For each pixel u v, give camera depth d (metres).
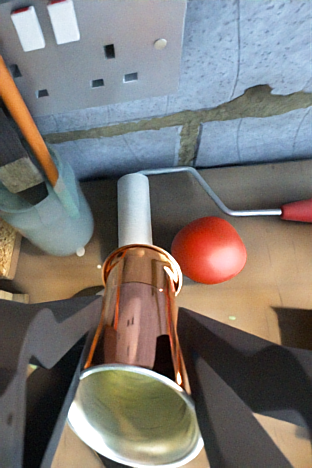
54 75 0.202
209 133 0.307
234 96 0.260
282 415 0.057
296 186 0.320
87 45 0.181
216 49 0.219
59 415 0.083
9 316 0.060
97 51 0.184
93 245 0.356
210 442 0.080
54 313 0.085
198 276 0.280
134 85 0.208
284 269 0.296
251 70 0.235
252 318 0.289
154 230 0.343
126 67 0.194
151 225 0.346
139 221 0.316
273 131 0.300
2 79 0.189
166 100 0.267
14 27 0.172
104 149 0.338
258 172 0.335
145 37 0.175
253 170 0.338
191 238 0.278
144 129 0.305
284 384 0.053
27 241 0.381
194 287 0.312
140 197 0.326
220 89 0.253
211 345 0.084
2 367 0.056
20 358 0.055
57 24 0.163
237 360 0.069
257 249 0.309
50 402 0.086
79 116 0.290
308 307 0.281
